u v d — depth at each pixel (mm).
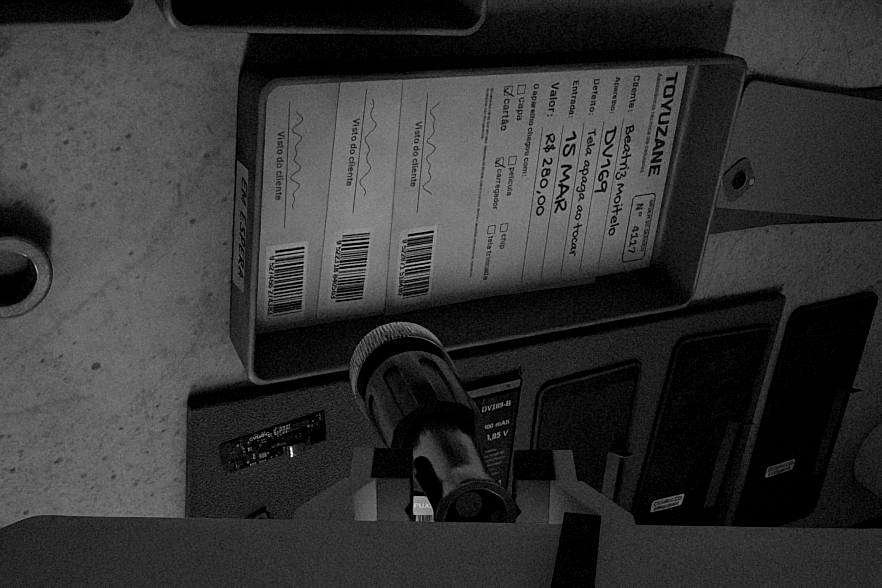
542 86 495
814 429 723
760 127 574
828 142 604
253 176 421
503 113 491
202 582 224
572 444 601
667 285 575
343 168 464
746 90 558
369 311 503
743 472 709
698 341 615
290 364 471
